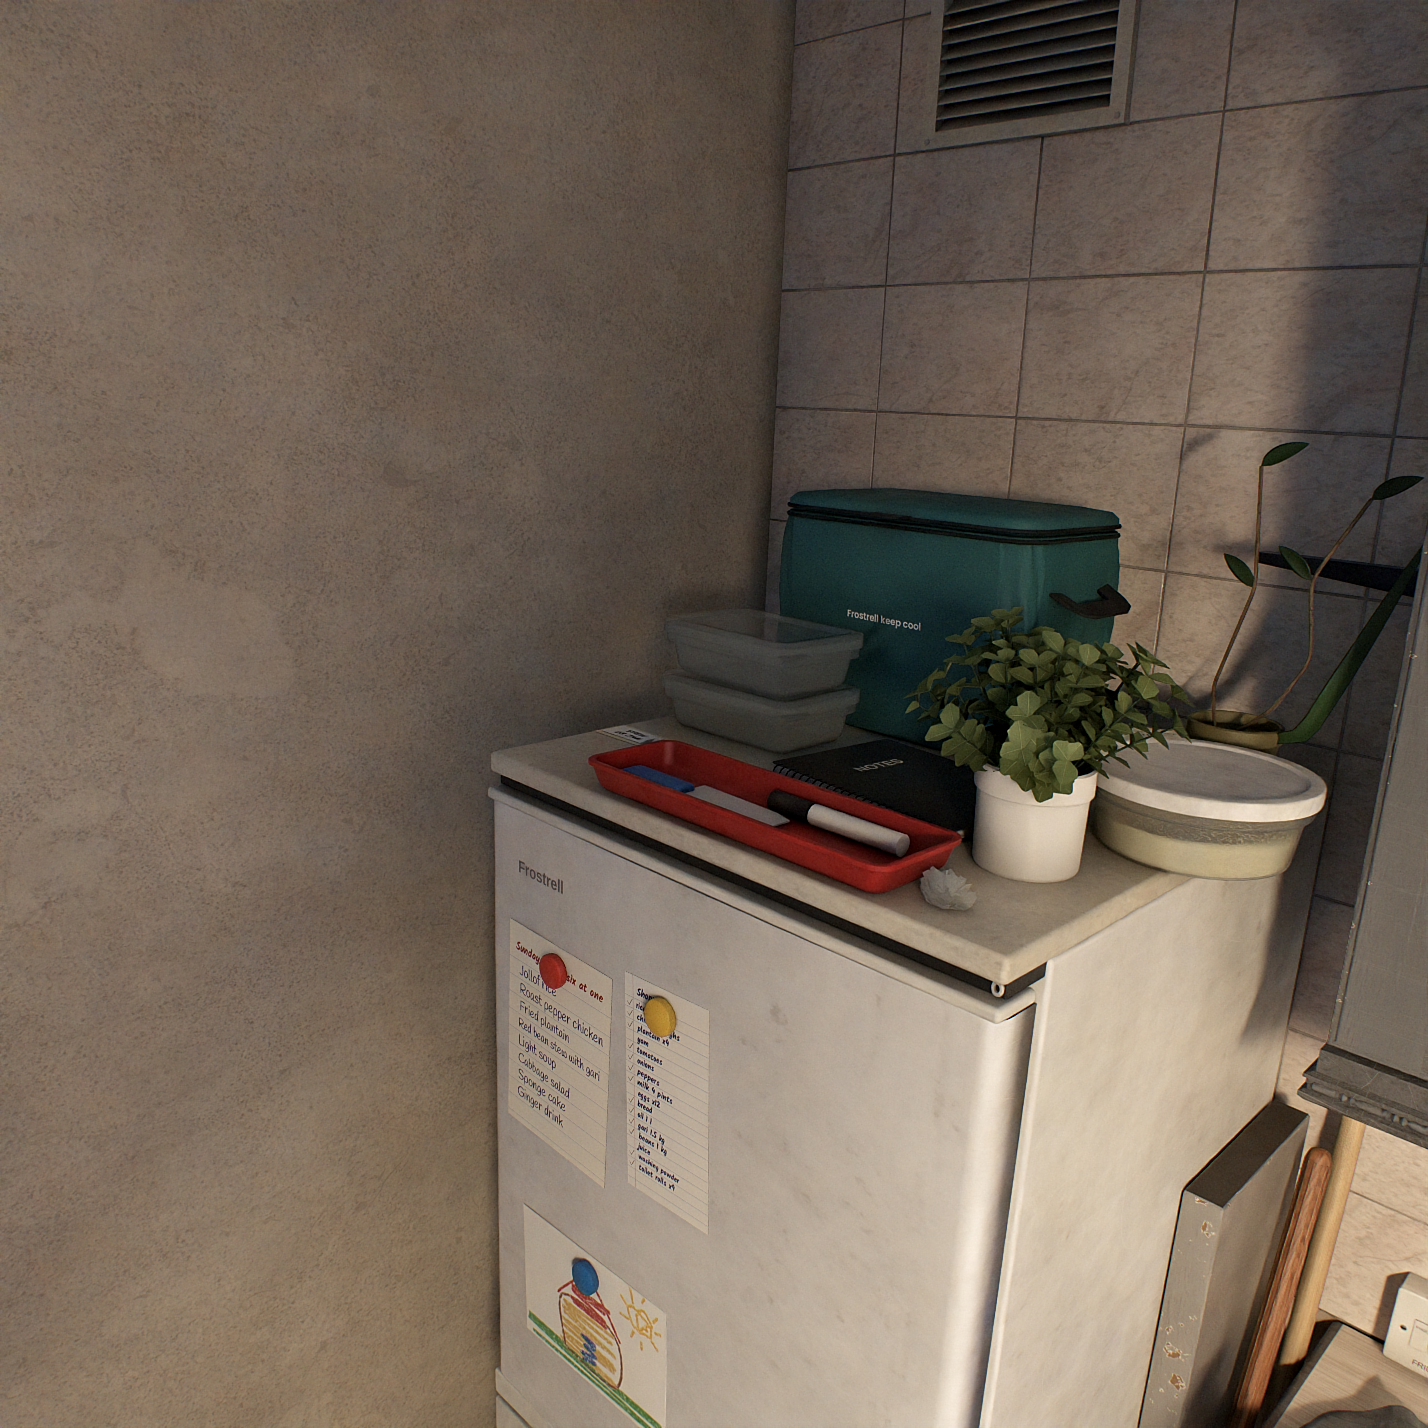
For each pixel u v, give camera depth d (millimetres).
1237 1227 1052
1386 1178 1172
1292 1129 1128
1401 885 830
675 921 919
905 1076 774
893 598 1134
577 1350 1121
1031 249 1304
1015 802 812
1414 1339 1137
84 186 967
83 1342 1177
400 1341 1480
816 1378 881
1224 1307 1083
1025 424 1342
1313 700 1159
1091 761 816
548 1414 1186
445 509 1279
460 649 1331
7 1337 1119
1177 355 1205
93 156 966
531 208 1275
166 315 1035
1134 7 1167
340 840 1273
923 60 1362
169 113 1000
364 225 1146
